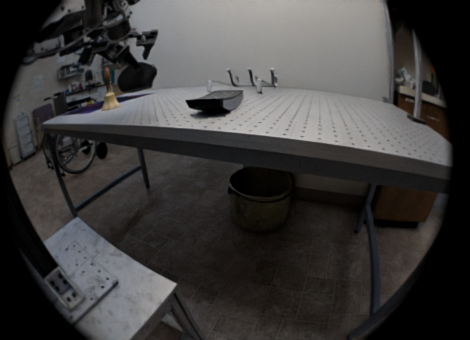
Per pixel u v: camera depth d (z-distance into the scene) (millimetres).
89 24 208
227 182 1670
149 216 1293
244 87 946
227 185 1629
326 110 448
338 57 766
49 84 2911
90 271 350
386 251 811
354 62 739
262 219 1089
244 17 865
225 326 618
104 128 440
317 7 697
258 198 1031
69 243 429
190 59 1080
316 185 1303
